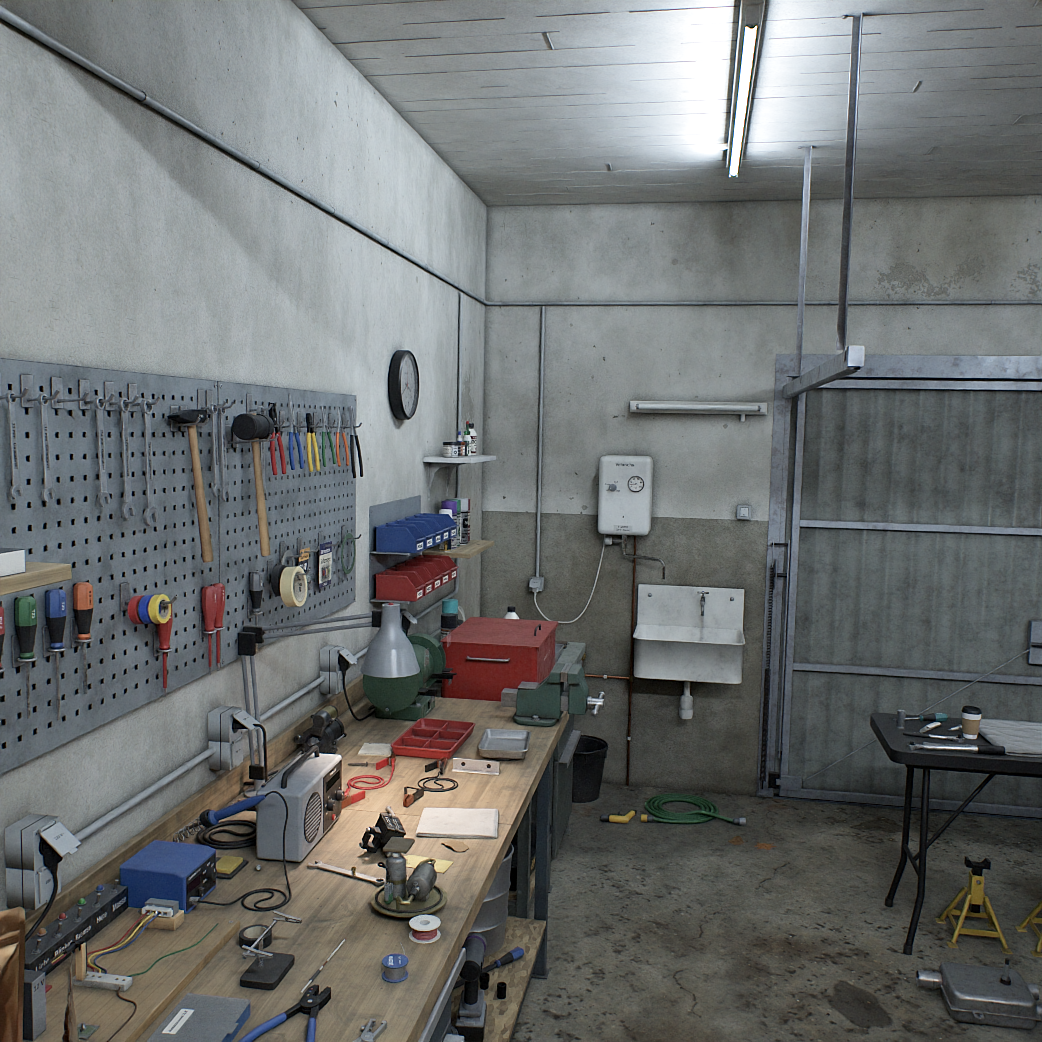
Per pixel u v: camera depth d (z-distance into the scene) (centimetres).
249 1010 151.2
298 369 271.5
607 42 281.7
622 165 412.0
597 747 497.7
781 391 475.2
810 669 481.6
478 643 333.8
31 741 165.1
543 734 294.2
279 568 252.0
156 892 181.3
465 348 459.7
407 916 179.5
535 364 495.9
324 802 216.1
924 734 351.4
